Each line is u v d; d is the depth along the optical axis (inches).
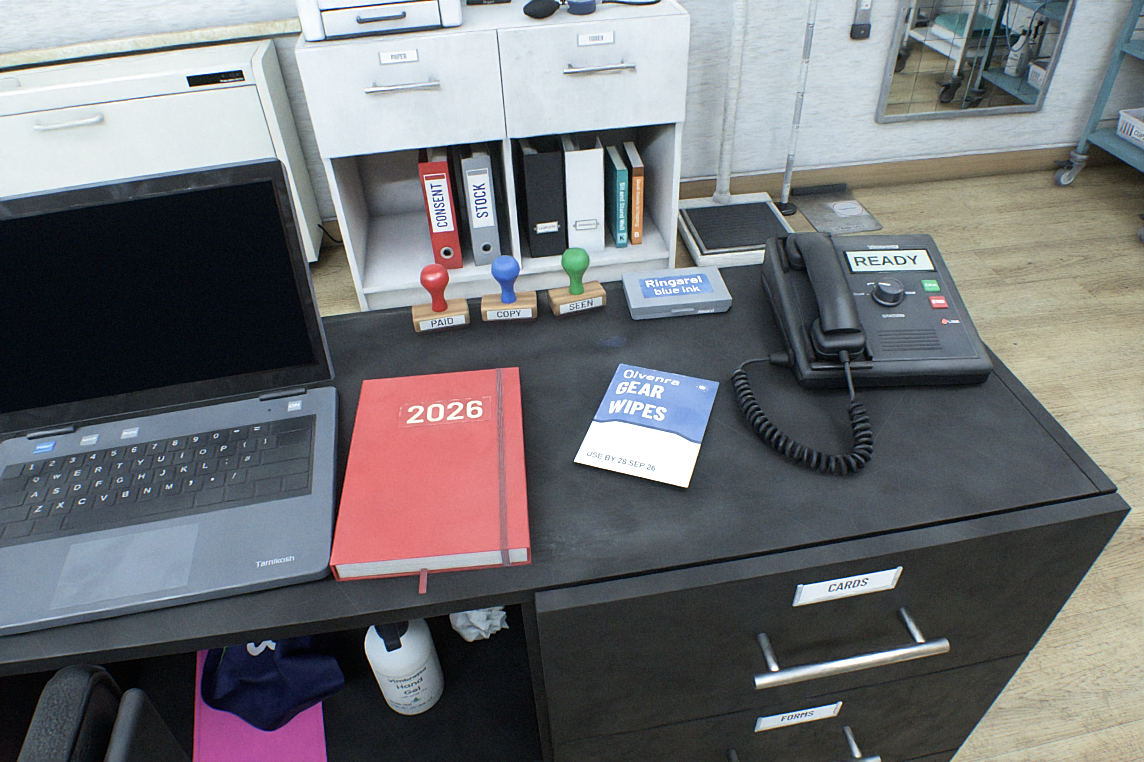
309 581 22.47
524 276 83.60
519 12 69.47
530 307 31.69
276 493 24.51
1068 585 26.02
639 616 22.47
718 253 86.66
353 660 34.70
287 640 32.45
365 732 32.05
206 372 27.34
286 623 21.38
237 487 24.72
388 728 32.17
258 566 22.30
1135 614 51.37
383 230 90.04
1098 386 69.83
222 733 32.08
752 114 93.36
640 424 26.46
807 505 24.00
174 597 21.57
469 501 23.55
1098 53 94.85
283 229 26.05
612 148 83.20
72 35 75.18
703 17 84.75
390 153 88.19
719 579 22.09
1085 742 44.85
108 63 74.34
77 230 24.73
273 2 76.66
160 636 21.14
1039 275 84.60
